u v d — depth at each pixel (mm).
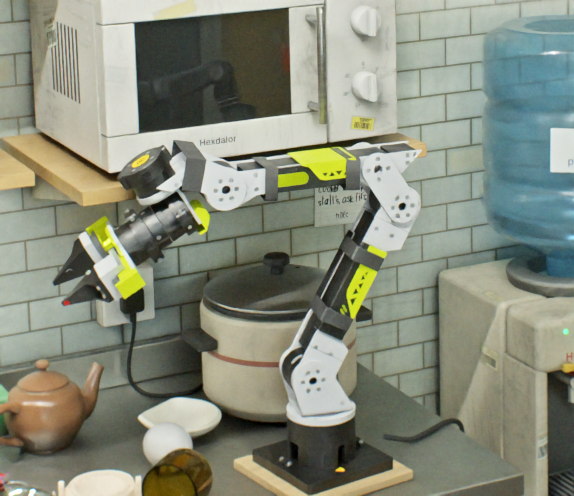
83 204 2161
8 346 2554
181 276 2664
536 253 2851
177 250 2654
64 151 2386
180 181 2125
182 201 2144
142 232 2131
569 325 2605
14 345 2558
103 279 2089
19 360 2566
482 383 2753
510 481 2274
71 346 2600
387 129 2367
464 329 2787
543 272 2821
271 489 2238
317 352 2228
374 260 2219
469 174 2876
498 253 2929
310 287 2462
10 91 2490
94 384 2461
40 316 2569
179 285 2665
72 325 2595
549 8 2893
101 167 2220
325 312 2210
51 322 2579
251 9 2242
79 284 2116
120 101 2181
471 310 2759
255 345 2413
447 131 2842
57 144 2431
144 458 2359
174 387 2620
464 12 2818
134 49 2178
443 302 2841
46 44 2382
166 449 2286
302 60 2289
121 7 2160
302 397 2228
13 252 2533
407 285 2856
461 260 2897
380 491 2235
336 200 2765
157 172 2120
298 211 2739
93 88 2212
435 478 2270
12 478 2308
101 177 2231
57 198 2410
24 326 2560
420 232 2851
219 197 2144
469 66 2840
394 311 2853
